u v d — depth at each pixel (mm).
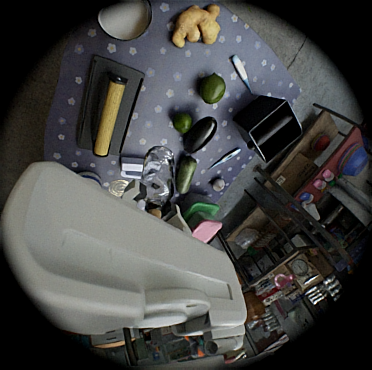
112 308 55
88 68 318
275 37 1052
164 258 108
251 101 495
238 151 590
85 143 407
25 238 50
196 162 527
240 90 461
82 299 50
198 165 588
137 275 87
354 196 2081
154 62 354
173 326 115
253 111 467
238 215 2467
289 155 1712
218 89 380
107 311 54
